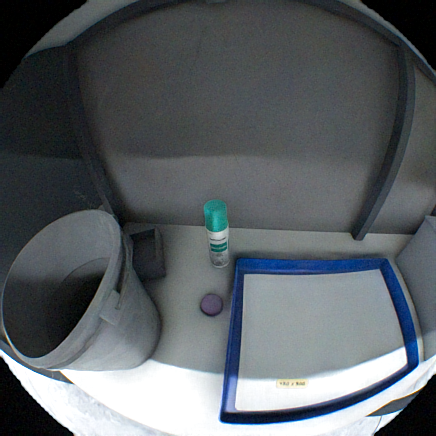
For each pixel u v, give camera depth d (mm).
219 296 362
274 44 223
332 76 244
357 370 177
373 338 217
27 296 138
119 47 223
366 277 338
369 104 257
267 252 456
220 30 212
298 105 313
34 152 204
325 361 214
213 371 235
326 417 123
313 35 183
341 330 255
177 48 245
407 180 352
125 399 167
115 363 153
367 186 411
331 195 459
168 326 306
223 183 486
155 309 304
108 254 283
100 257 287
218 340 284
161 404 174
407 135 213
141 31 200
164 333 293
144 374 219
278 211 528
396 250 402
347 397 142
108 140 415
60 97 221
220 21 194
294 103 312
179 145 420
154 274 387
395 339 190
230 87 309
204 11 173
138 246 485
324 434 129
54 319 181
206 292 371
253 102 327
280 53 236
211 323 313
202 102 339
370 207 383
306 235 498
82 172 379
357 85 237
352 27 120
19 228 187
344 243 458
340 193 448
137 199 564
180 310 336
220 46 241
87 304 287
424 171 302
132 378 208
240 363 237
